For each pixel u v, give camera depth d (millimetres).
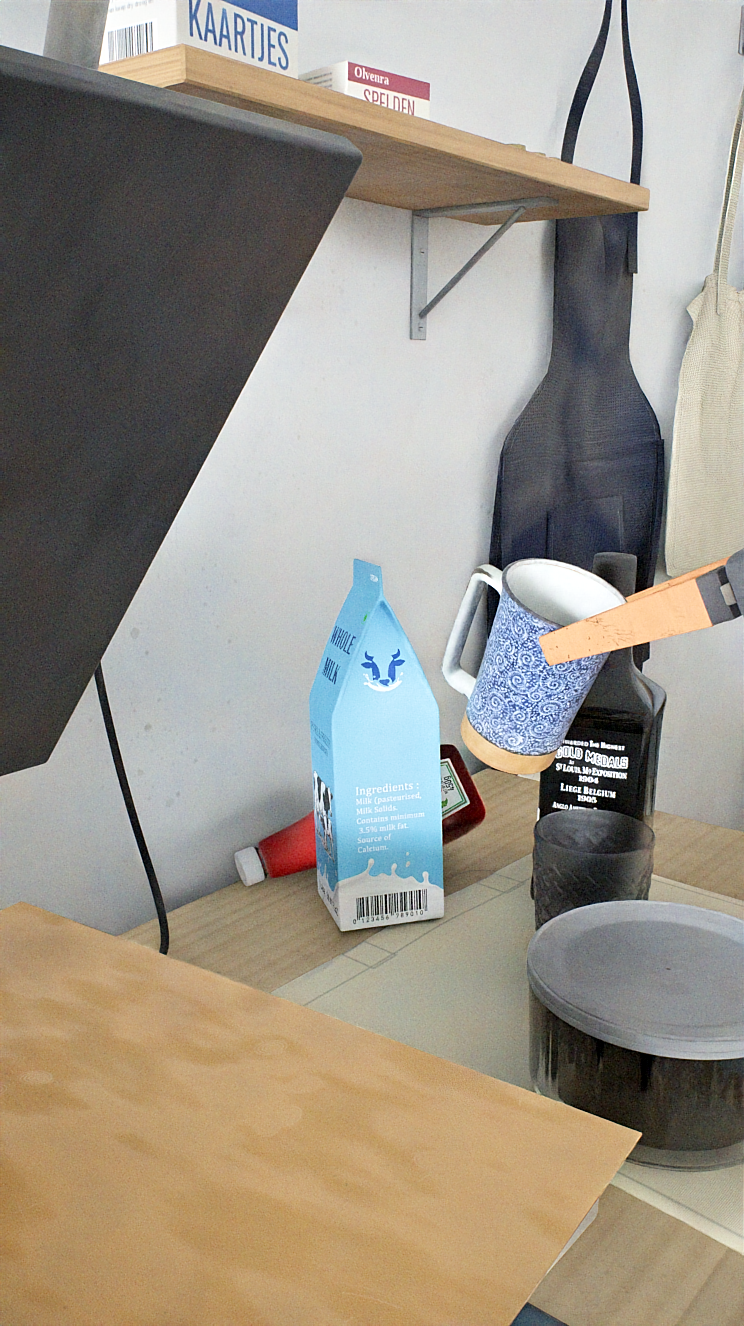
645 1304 504
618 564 836
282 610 958
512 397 1180
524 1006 744
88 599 480
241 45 672
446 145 758
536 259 1174
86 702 812
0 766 540
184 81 585
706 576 560
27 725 527
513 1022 725
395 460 1044
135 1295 340
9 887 786
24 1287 343
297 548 960
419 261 1019
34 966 532
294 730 995
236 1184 388
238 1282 346
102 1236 364
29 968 530
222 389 429
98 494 430
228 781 940
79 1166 396
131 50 650
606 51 1215
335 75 761
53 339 355
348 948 820
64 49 370
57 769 801
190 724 895
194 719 898
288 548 951
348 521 1006
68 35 368
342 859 822
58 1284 344
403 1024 721
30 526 418
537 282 1182
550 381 1185
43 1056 461
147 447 427
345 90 756
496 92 1074
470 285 1091
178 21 630
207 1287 344
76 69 299
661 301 1408
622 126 1266
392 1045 471
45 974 525
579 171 893
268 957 806
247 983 771
